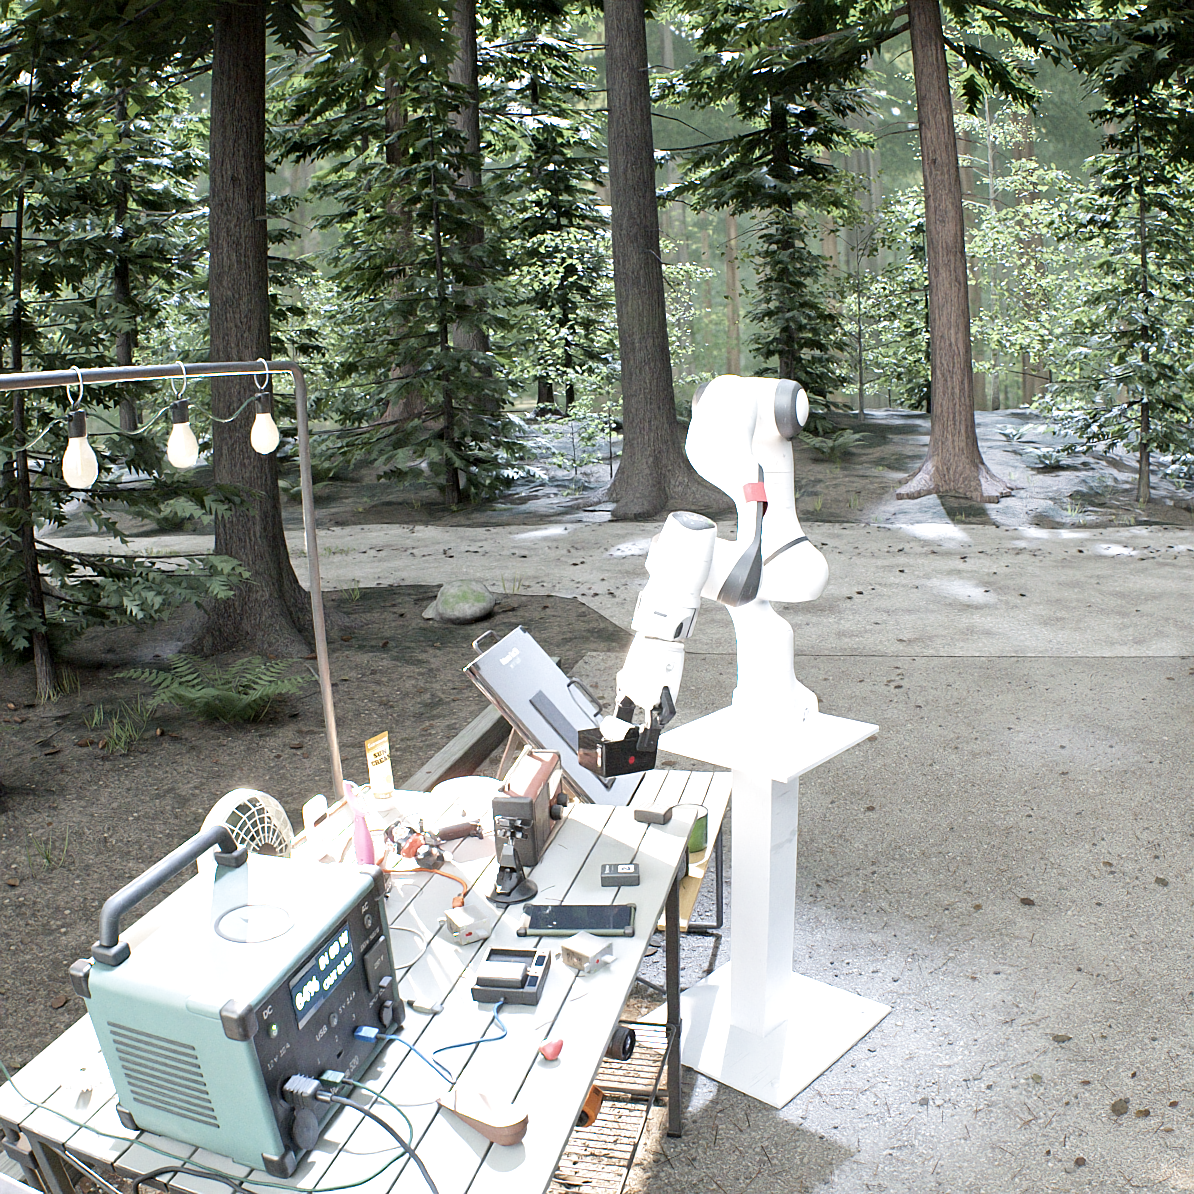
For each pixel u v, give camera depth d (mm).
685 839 1627
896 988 2317
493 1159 897
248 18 5202
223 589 4590
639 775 2536
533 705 2351
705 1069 2054
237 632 5789
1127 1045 1935
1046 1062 1937
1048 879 2763
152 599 4545
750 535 1643
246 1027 804
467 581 6509
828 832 3235
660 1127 1884
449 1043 1098
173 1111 857
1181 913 2447
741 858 2110
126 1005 837
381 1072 1039
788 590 1930
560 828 1701
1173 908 2481
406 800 1825
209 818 1235
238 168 5387
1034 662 4949
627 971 1246
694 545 1521
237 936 933
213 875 1063
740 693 2038
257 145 5436
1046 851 2939
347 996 1005
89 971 850
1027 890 2710
